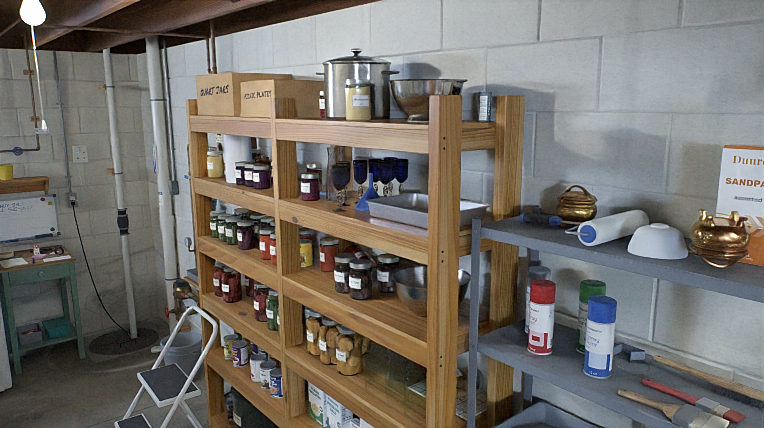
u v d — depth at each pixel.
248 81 2.388
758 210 1.144
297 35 2.661
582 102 1.575
